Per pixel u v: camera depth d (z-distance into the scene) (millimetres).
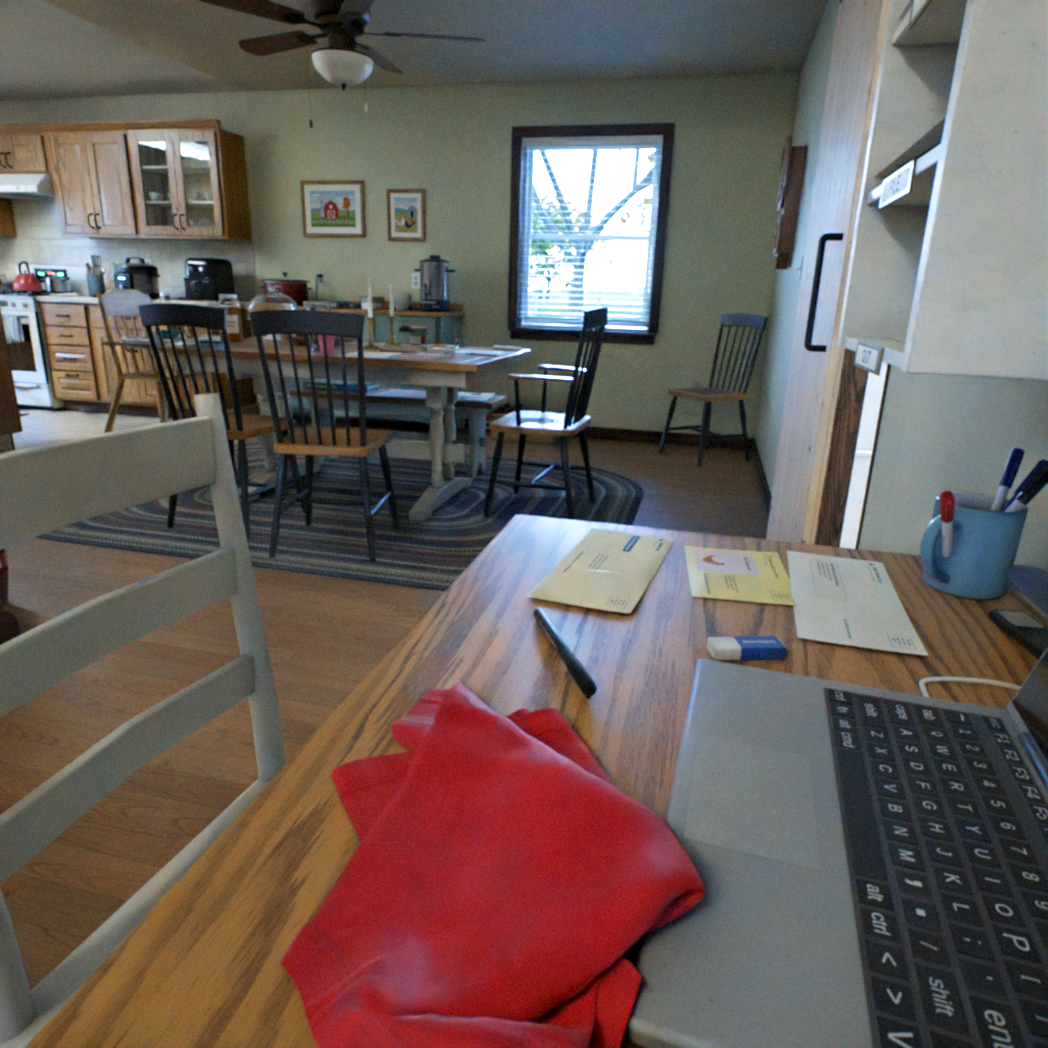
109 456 686
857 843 381
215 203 5408
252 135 5527
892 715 501
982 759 457
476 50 4357
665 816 418
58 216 5781
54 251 6220
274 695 890
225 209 5426
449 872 362
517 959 298
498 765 426
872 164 747
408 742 465
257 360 3317
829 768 444
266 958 322
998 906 344
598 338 3338
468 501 3753
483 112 5083
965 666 604
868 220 762
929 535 722
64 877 1322
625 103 4852
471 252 5376
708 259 4999
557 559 818
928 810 408
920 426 1319
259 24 4036
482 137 5131
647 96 4809
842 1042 280
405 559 2923
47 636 625
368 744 476
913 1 629
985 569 727
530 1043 261
